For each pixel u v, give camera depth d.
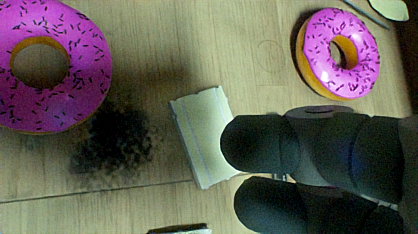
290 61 0.393
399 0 0.441
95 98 0.270
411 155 0.092
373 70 0.391
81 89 0.264
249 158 0.131
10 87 0.247
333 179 0.116
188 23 0.351
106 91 0.278
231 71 0.360
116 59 0.315
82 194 0.283
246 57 0.371
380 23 0.451
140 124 0.313
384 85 0.445
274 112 0.371
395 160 0.096
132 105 0.313
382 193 0.102
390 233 0.114
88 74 0.269
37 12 0.263
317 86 0.376
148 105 0.319
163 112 0.323
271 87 0.376
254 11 0.386
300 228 0.141
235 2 0.379
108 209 0.289
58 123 0.258
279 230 0.145
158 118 0.320
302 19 0.412
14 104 0.245
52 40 0.273
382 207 0.123
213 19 0.364
